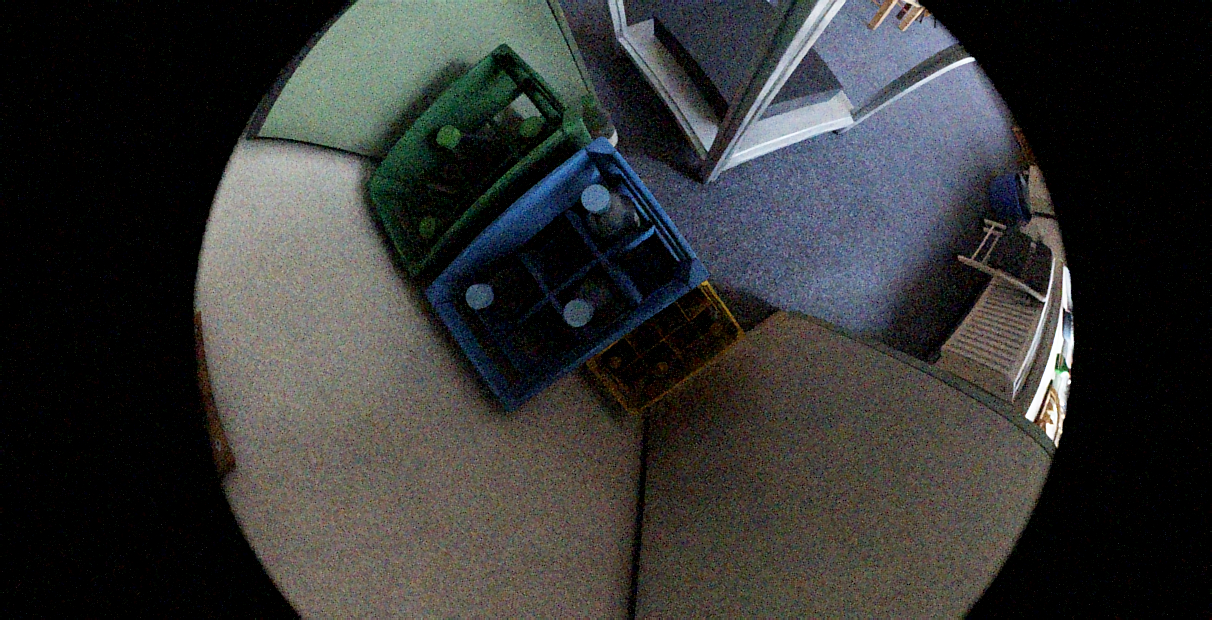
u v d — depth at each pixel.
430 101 0.370
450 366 0.364
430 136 0.347
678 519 0.434
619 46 0.697
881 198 0.813
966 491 0.144
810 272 0.899
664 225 0.329
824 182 0.829
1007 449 0.120
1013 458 0.104
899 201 0.804
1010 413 0.141
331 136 0.252
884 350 0.426
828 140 0.791
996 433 0.148
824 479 0.320
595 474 0.499
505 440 0.373
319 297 0.214
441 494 0.239
